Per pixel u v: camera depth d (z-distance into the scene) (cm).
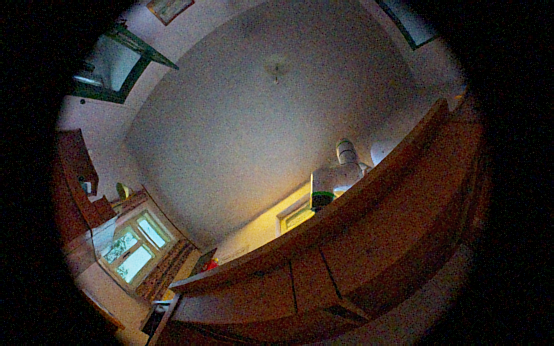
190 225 219.1
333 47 131.4
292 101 161.7
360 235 17.5
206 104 160.6
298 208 167.7
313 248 22.5
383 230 14.8
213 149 180.0
